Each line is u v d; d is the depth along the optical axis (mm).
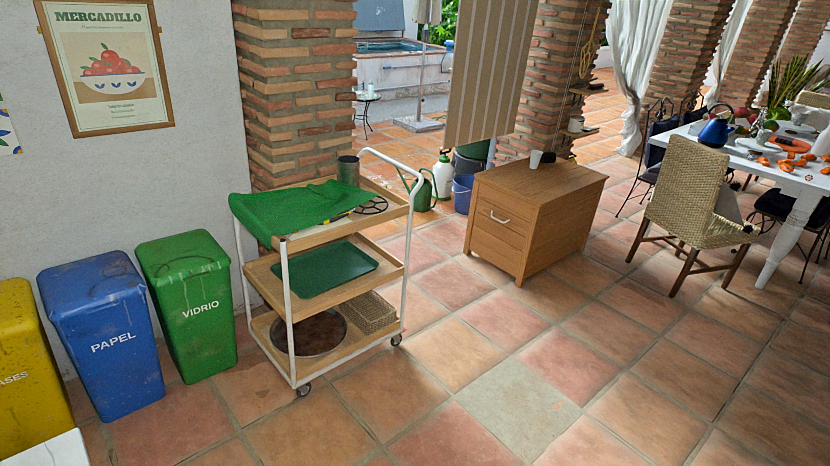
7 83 1471
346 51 1955
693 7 4499
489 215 2907
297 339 2118
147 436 1825
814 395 2282
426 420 1986
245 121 2031
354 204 1904
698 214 2658
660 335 2591
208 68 1845
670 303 2862
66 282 1647
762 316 2815
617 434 1997
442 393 2118
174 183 1950
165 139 1852
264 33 1695
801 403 2230
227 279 1911
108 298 1612
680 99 4796
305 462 1779
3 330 1441
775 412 2169
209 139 1968
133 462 1729
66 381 2009
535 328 2561
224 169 2069
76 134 1636
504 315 2639
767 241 3689
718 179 2499
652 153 3526
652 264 3250
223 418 1920
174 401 1974
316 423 1932
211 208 2108
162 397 1977
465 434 1940
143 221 1933
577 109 3464
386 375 2187
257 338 2143
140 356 1811
